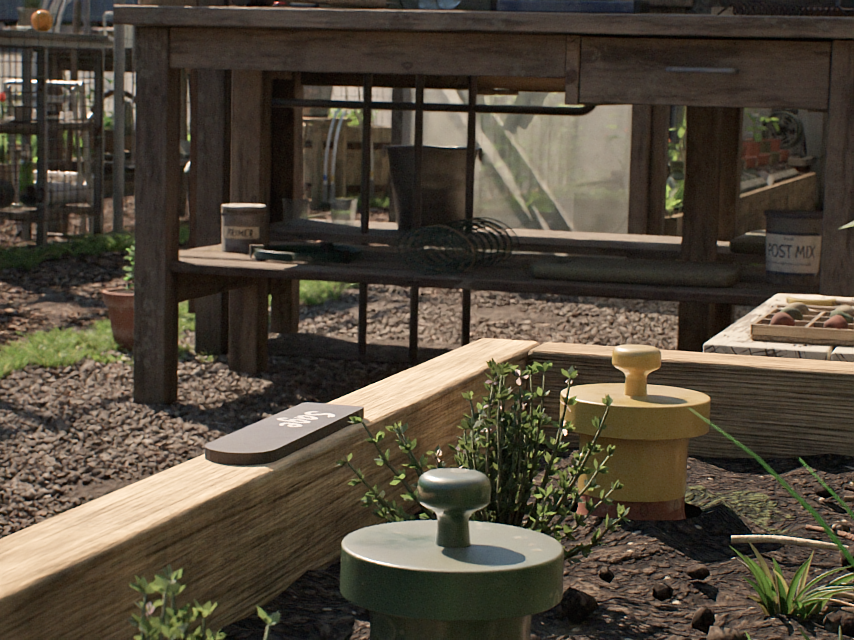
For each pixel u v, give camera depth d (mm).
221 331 4800
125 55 8070
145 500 735
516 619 643
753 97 3669
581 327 5557
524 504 829
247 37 3953
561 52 3767
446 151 4831
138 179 4046
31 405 4076
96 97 7520
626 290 3790
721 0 4122
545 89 4705
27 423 3832
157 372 4080
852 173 3620
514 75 3799
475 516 813
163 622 492
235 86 4487
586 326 5561
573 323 5689
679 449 969
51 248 7390
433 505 647
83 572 649
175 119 4053
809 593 798
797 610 798
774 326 2025
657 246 4661
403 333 5292
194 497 742
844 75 3606
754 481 1082
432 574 623
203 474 785
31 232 7875
